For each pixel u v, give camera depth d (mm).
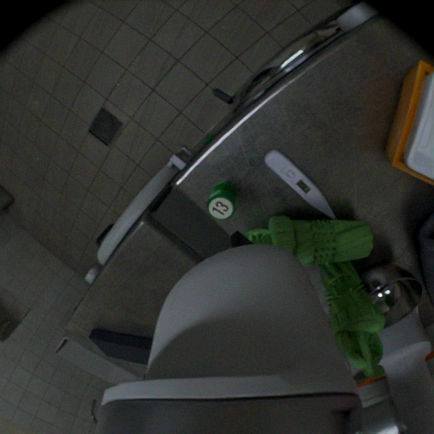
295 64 231
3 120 878
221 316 52
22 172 1181
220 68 745
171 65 746
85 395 1367
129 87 825
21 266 1449
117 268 307
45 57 641
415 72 75
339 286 198
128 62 729
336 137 154
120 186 1239
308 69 119
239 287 57
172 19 575
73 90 813
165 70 765
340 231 182
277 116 153
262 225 230
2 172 1176
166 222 276
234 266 65
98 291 356
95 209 1371
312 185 180
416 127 96
